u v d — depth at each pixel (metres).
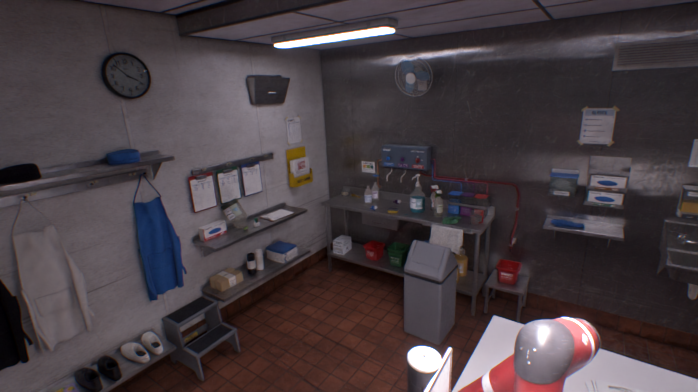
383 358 2.929
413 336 3.174
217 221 3.213
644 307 2.984
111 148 2.500
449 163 3.627
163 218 2.814
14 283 2.159
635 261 2.937
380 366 2.846
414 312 3.093
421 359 0.843
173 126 2.844
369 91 3.935
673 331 2.907
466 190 3.598
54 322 2.325
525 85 3.064
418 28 2.970
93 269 2.501
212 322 3.168
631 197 2.843
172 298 3.020
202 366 2.927
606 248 3.031
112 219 2.562
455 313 3.471
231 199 3.347
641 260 2.912
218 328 3.025
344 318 3.467
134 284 2.746
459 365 2.822
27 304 2.135
